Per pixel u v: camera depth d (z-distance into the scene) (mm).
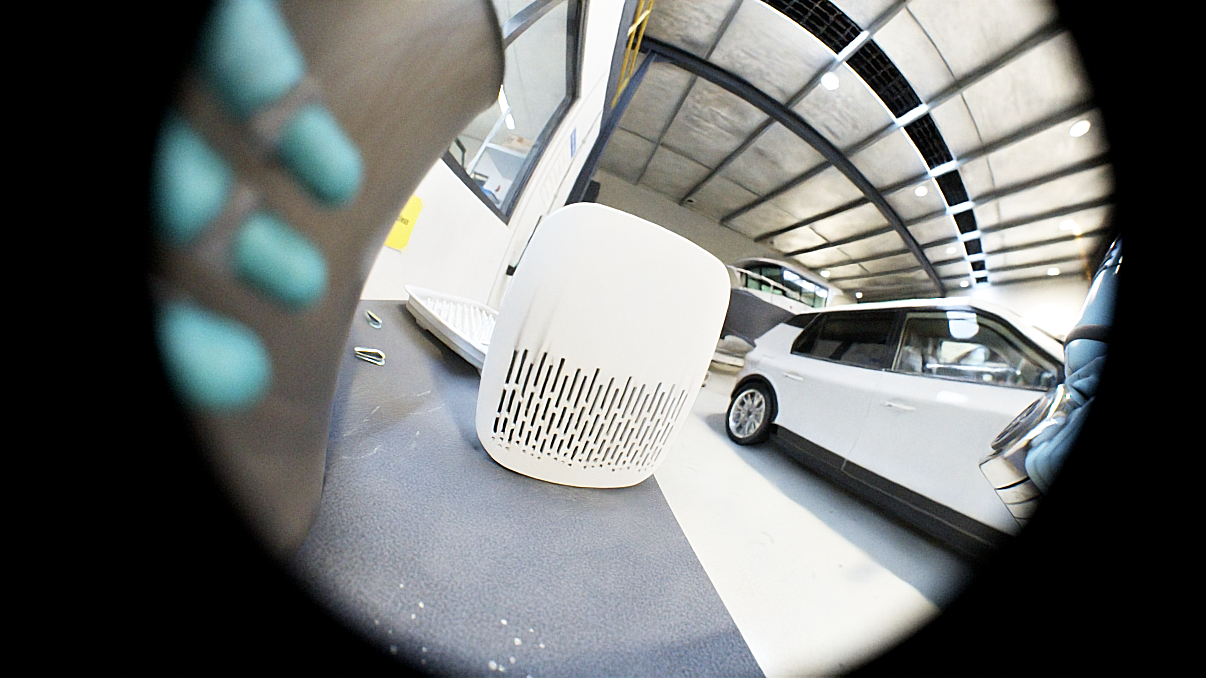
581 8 852
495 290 1473
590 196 3747
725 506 796
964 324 727
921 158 2621
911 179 3226
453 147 3854
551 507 139
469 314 562
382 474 70
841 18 1727
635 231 243
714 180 7528
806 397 1358
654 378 231
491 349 203
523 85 2347
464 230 864
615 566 79
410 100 53
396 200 75
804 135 3817
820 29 2124
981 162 1403
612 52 1698
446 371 319
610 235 236
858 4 1325
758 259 6257
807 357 1591
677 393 238
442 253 744
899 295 7863
